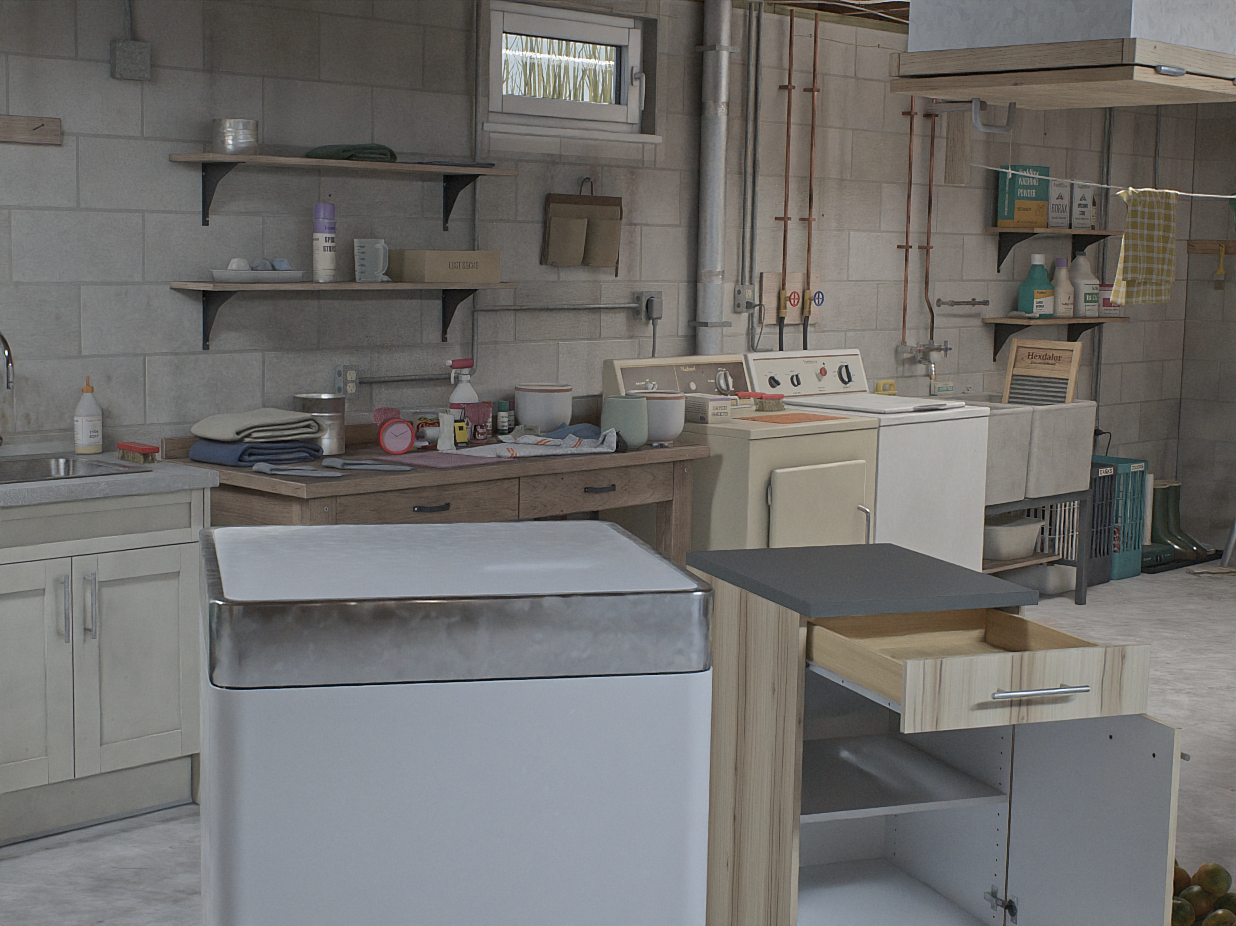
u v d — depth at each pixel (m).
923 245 7.987
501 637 2.731
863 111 7.605
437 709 2.721
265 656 2.653
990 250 8.351
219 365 5.535
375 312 5.929
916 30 2.465
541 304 6.437
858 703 4.204
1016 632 3.697
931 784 3.844
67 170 5.126
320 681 2.676
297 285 5.437
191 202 5.414
